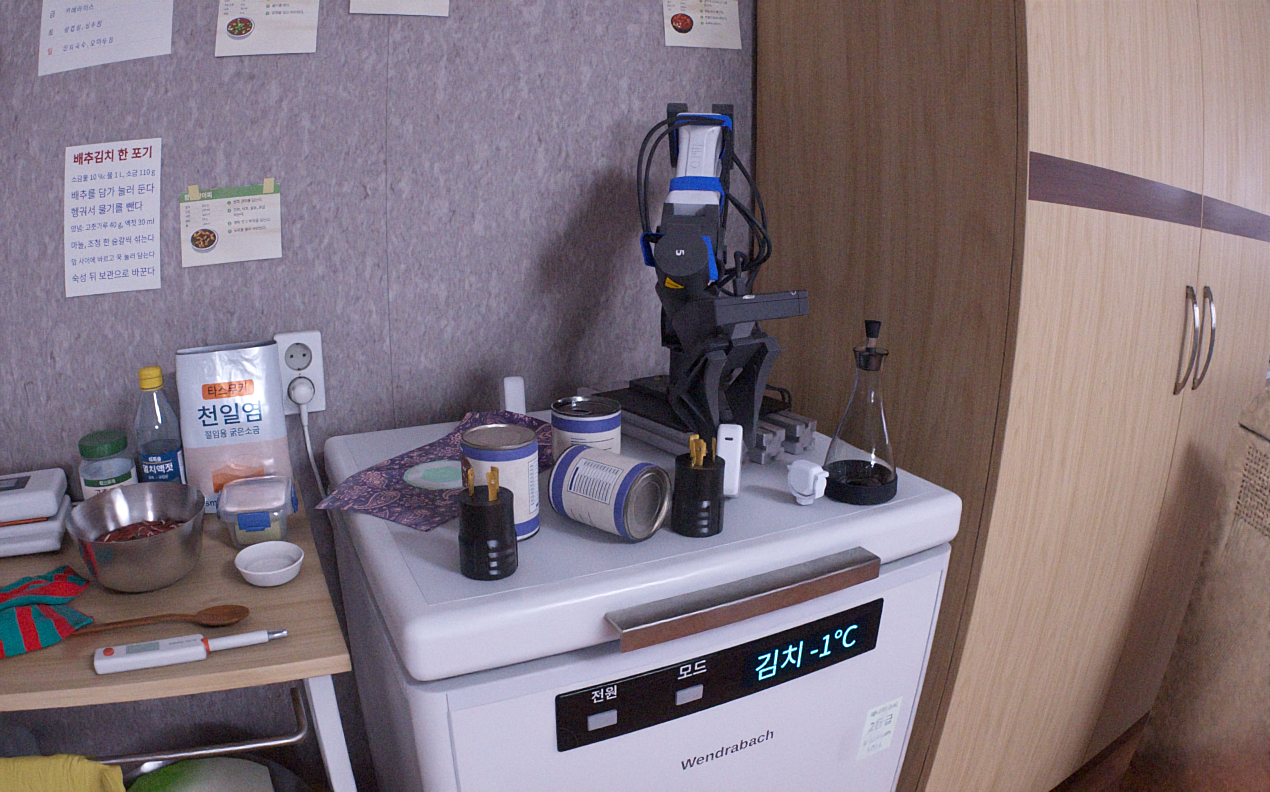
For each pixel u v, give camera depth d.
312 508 1.176
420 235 1.152
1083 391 1.022
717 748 0.828
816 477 0.862
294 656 0.692
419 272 1.165
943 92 0.955
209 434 0.960
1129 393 1.097
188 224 0.990
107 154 0.906
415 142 1.111
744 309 0.806
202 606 0.760
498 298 1.231
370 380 1.172
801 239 1.272
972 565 1.020
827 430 1.272
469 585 0.704
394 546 0.774
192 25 0.913
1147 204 1.014
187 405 0.946
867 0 1.042
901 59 1.010
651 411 1.069
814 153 1.212
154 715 1.119
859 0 1.057
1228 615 1.125
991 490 0.978
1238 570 1.112
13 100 0.812
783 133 1.272
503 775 0.710
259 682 0.670
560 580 0.719
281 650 0.699
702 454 0.796
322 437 1.159
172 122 0.941
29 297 0.899
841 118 1.143
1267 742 0.938
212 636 0.707
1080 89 0.881
